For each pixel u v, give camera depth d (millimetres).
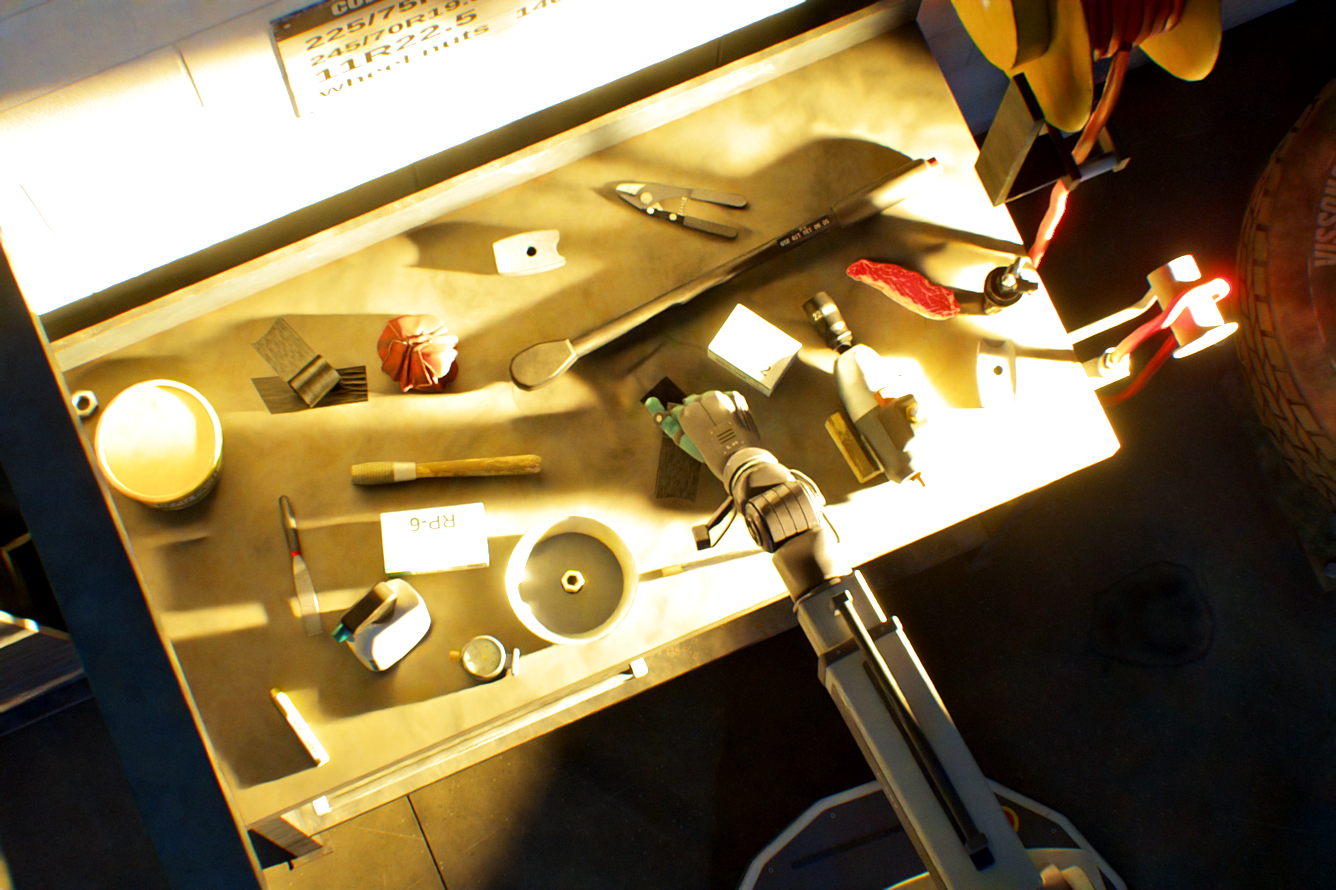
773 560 3183
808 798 4251
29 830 4217
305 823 4005
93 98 2817
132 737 1384
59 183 2996
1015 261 3384
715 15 3381
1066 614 4316
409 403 3441
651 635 3389
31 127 2820
